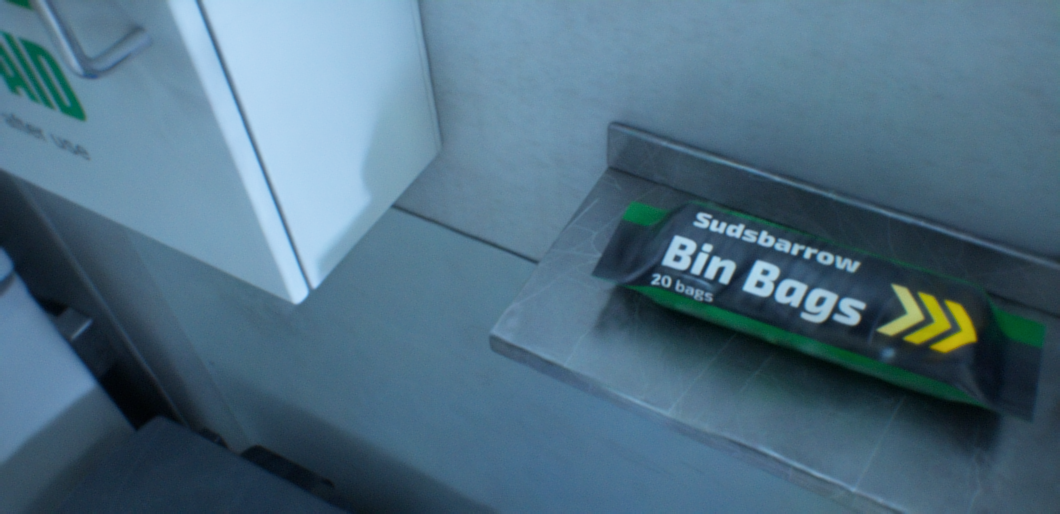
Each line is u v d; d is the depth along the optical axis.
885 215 0.411
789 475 0.362
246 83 0.383
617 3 0.416
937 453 0.358
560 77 0.468
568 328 0.409
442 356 0.766
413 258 0.673
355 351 0.856
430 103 0.528
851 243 0.433
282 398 1.072
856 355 0.360
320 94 0.431
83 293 1.205
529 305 0.420
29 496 1.122
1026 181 0.373
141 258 0.979
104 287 1.138
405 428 0.932
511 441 0.817
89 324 1.260
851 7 0.359
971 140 0.373
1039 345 0.363
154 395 1.403
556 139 0.504
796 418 0.372
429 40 0.500
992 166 0.376
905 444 0.361
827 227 0.433
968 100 0.361
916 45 0.356
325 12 0.414
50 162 0.512
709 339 0.401
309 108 0.427
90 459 1.196
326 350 0.892
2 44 0.434
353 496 1.213
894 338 0.348
